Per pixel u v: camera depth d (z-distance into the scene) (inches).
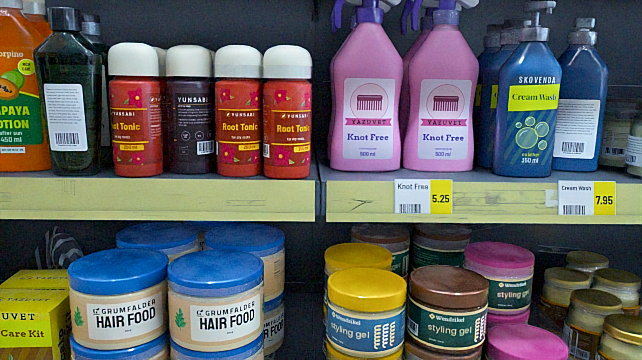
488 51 28.65
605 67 25.56
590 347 29.16
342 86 25.23
